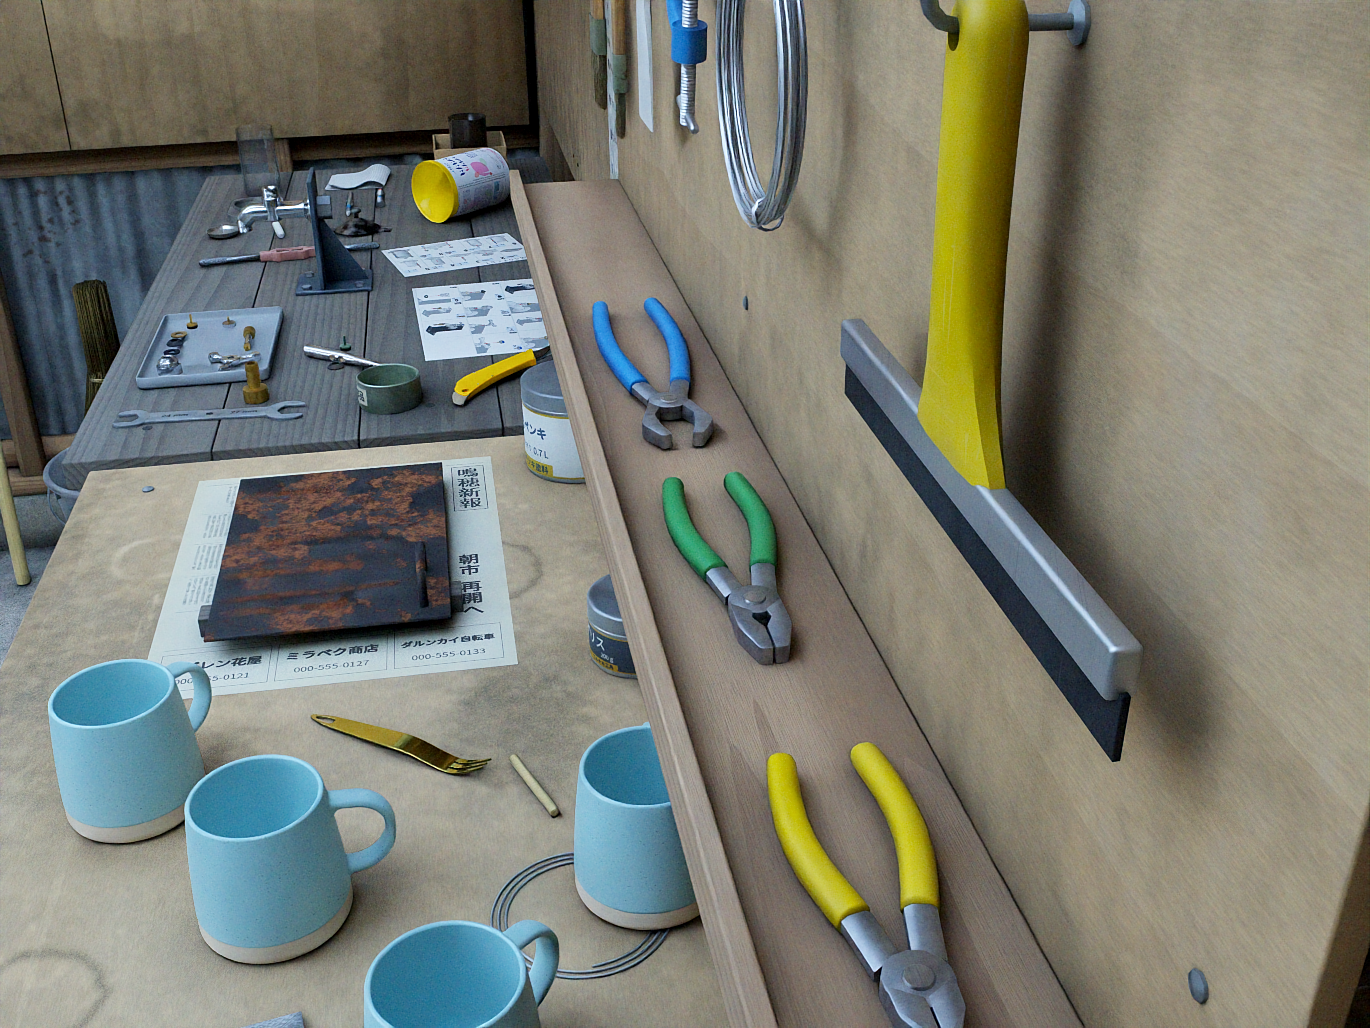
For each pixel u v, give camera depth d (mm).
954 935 480
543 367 1443
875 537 630
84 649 1152
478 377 1690
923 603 570
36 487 2967
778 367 788
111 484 1428
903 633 601
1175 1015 382
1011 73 376
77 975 832
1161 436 363
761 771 562
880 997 453
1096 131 382
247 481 1380
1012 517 396
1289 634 312
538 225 1265
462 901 886
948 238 402
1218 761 348
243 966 838
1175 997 382
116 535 1329
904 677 605
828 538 713
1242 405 323
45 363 2920
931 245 522
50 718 912
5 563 2956
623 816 822
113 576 1259
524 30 2779
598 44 1229
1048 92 410
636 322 1033
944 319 413
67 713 950
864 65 581
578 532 1323
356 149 2809
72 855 927
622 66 1122
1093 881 429
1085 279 398
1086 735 425
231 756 1022
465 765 1003
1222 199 323
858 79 591
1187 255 341
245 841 799
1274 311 307
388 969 728
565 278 1127
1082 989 444
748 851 520
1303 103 289
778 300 773
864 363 518
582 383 891
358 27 2647
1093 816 425
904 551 589
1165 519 365
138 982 827
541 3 2502
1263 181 306
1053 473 432
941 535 541
